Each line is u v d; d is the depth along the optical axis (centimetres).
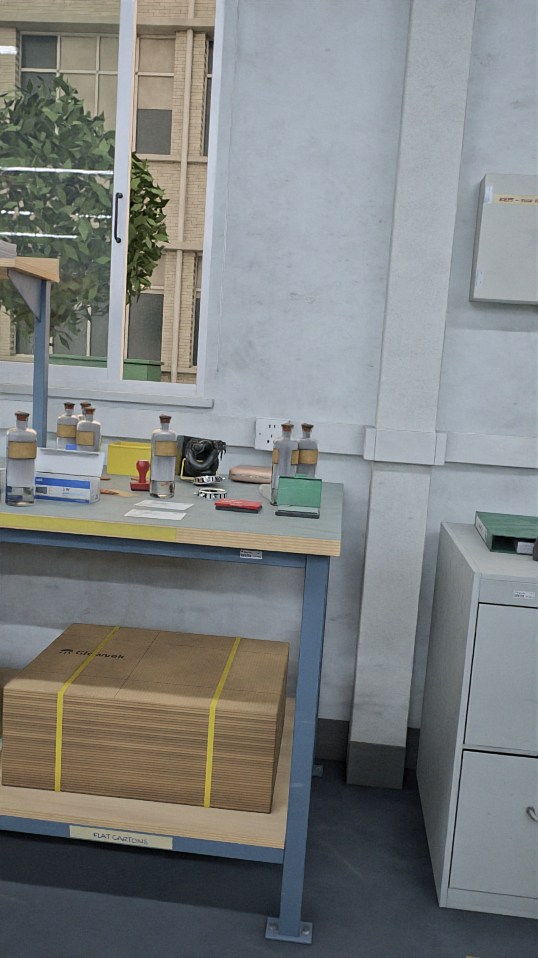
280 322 204.3
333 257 200.8
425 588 209.9
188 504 156.7
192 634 192.8
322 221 199.9
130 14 204.9
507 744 153.2
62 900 153.8
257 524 141.1
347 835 182.4
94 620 220.4
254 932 148.5
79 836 149.4
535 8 188.5
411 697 214.2
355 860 173.0
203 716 151.9
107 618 219.9
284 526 140.9
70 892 156.3
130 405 211.2
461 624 159.2
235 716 151.4
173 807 153.9
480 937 151.3
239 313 205.1
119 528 135.8
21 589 221.3
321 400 206.0
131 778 154.9
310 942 146.3
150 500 158.5
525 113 191.8
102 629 192.0
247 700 155.8
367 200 198.2
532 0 188.3
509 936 152.1
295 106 196.9
